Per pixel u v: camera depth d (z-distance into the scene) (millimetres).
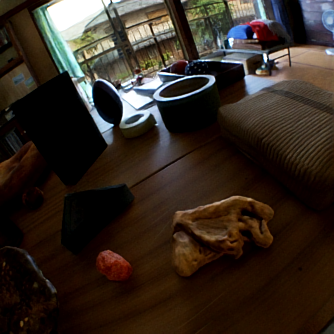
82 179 279
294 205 141
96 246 177
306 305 85
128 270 138
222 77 347
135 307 122
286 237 125
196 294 118
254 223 124
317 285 91
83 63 2279
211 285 120
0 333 85
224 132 228
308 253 109
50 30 1874
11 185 278
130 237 174
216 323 99
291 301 91
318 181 113
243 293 108
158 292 127
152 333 104
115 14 2143
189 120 266
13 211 283
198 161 223
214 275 124
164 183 214
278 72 2122
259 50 1968
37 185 320
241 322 94
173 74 437
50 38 1932
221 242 123
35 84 2015
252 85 334
